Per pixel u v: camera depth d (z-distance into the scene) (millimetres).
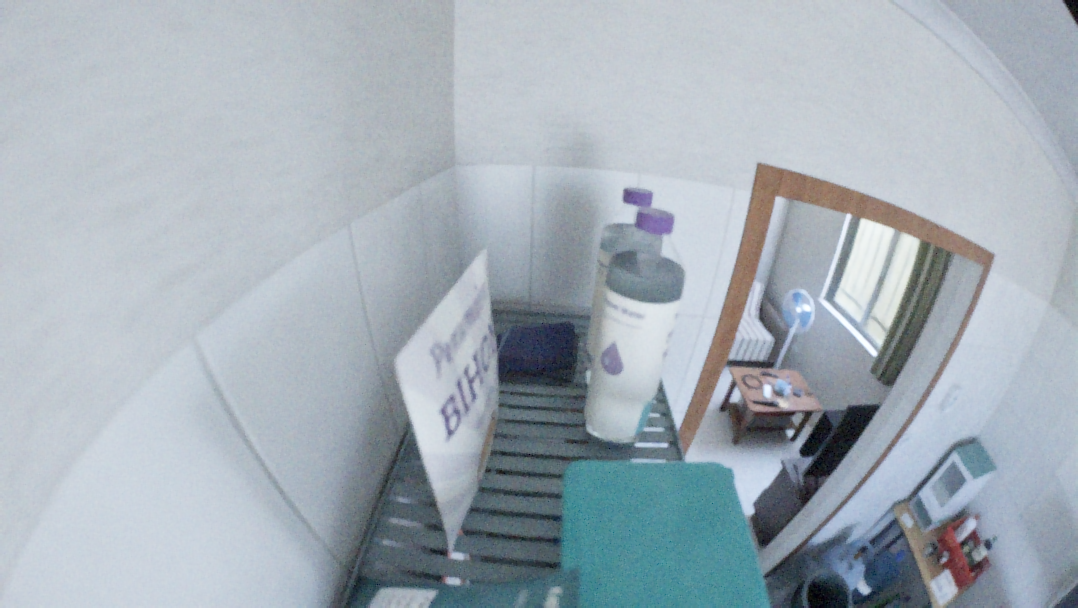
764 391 2552
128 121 83
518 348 641
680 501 309
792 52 457
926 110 420
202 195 147
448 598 237
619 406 434
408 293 494
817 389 2745
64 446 64
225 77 136
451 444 288
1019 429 665
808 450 2412
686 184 638
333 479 310
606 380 427
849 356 2342
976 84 306
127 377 107
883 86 433
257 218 198
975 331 688
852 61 428
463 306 303
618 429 454
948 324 749
